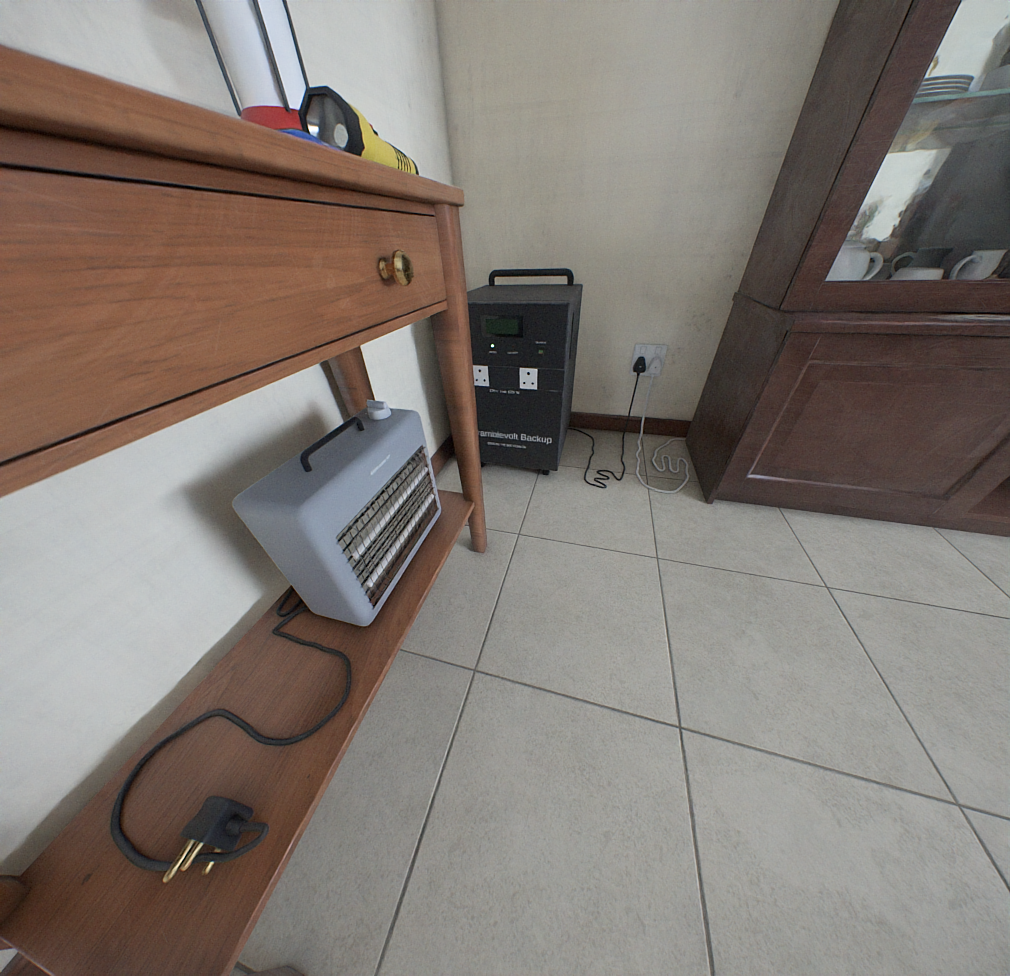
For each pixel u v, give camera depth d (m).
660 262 1.077
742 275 1.043
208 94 0.432
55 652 0.366
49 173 0.151
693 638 0.704
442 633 0.730
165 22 0.385
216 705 0.453
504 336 0.870
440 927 0.416
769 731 0.569
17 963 0.363
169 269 0.185
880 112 0.565
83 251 0.155
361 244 0.324
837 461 0.852
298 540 0.399
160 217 0.179
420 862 0.461
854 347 0.701
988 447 0.753
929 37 0.513
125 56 0.358
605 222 1.052
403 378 0.958
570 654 0.685
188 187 0.196
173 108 0.162
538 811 0.498
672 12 0.785
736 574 0.832
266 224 0.234
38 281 0.143
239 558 0.555
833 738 0.558
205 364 0.209
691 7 0.775
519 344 0.874
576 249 1.114
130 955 0.293
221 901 0.316
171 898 0.318
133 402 0.178
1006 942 0.395
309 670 0.486
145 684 0.451
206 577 0.509
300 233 0.260
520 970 0.390
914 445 0.784
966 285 0.662
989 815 0.480
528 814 0.496
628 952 0.398
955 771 0.520
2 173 0.132
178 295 0.191
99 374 0.165
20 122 0.129
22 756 0.353
